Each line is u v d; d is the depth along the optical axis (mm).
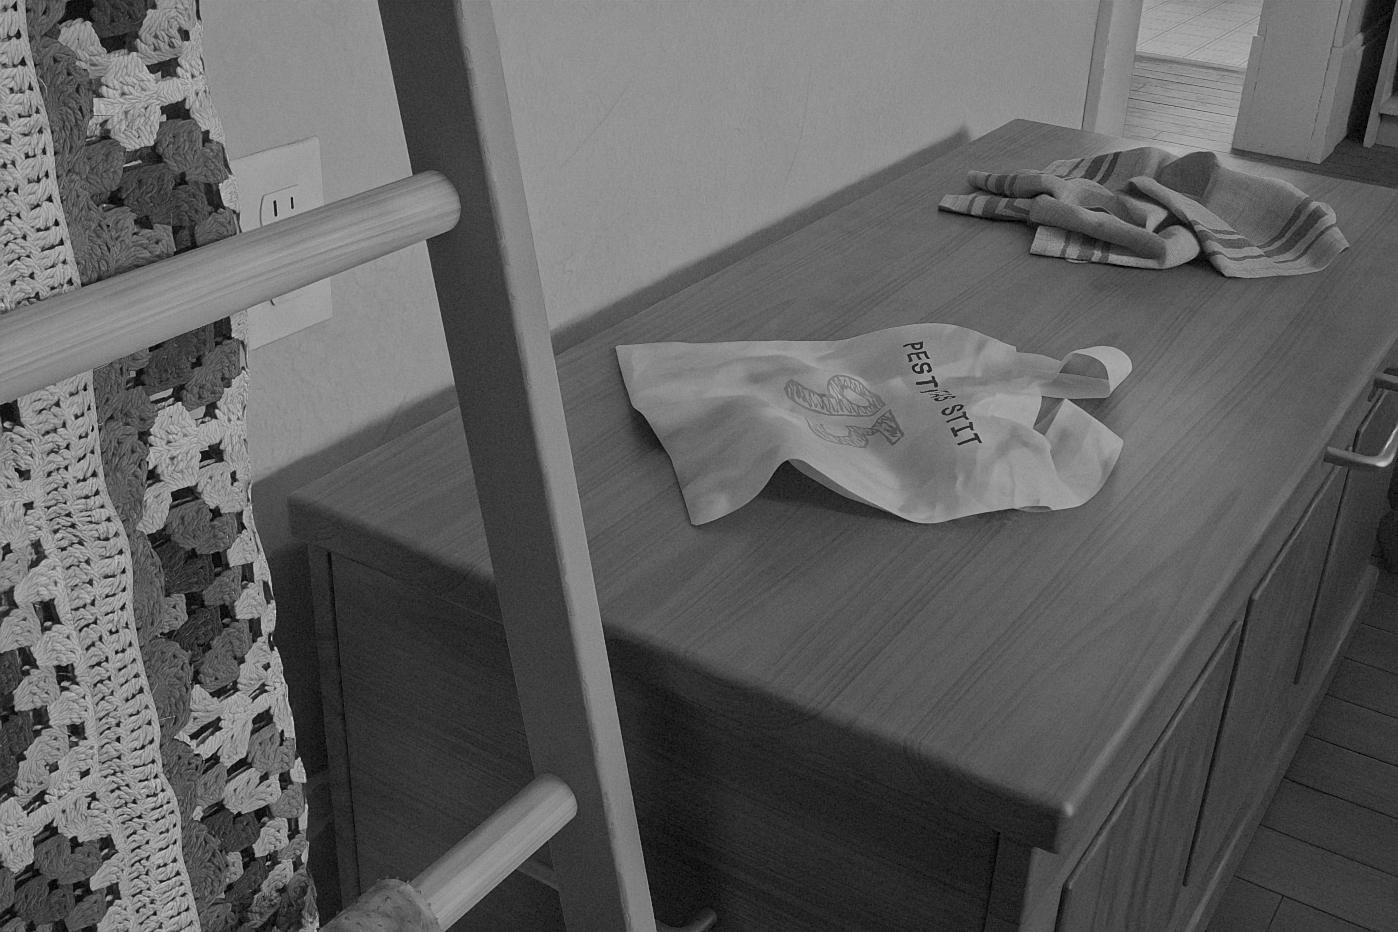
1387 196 1488
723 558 849
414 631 895
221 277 574
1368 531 1514
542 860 910
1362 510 1415
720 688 760
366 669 935
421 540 855
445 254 691
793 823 784
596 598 748
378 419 1038
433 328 1060
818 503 908
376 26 936
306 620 1034
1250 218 1359
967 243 1324
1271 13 3325
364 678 939
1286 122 3391
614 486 918
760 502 907
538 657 758
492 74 654
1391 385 1128
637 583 824
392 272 1009
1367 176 3319
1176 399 1055
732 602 810
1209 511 916
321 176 926
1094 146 1607
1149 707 752
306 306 946
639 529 874
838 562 850
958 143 1736
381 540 863
